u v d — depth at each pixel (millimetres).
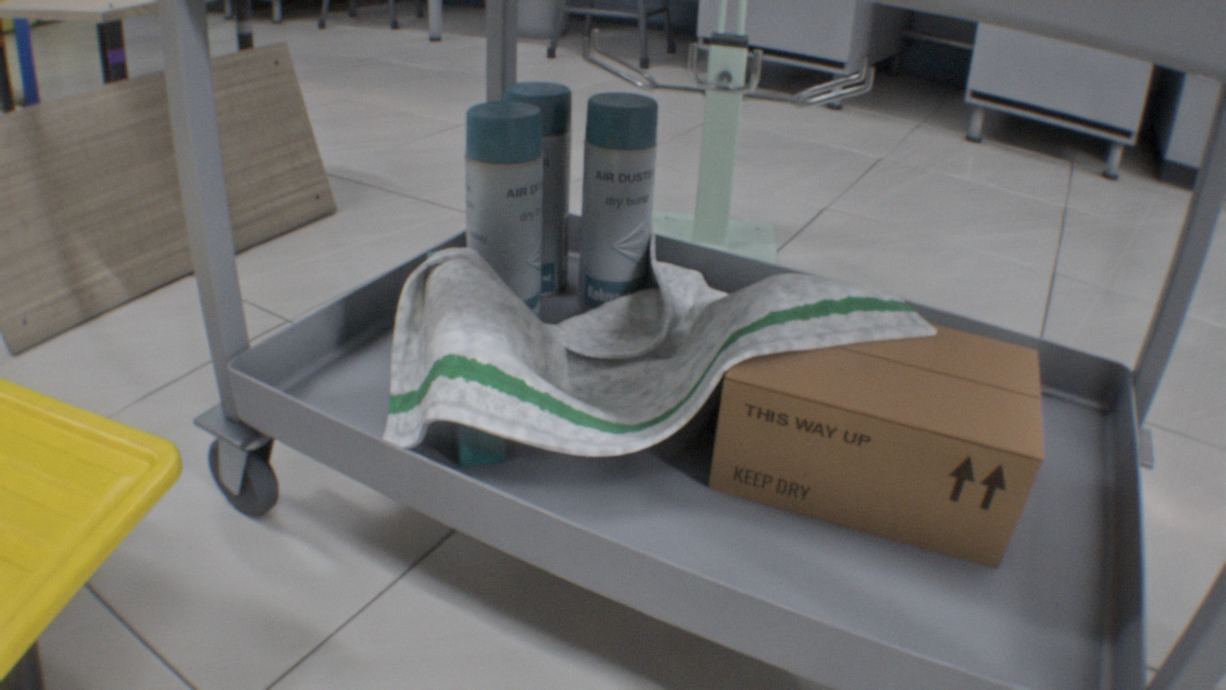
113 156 971
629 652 580
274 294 1035
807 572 488
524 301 708
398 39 2691
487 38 780
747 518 530
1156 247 1381
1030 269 1235
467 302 561
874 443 489
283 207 1198
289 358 634
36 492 447
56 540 416
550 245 766
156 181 1025
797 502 531
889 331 563
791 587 477
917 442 477
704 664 573
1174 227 1498
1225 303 1181
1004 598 468
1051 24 242
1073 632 441
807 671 416
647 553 435
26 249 876
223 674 529
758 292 597
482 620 599
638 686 554
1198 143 1662
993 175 1674
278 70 1184
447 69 2256
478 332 529
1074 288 1183
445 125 1744
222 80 1105
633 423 549
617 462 576
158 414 792
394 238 1206
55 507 440
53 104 898
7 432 482
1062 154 1908
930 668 375
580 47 2623
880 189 1521
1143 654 368
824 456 508
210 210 529
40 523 423
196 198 518
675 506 538
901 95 2313
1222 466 789
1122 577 459
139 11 959
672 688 553
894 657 383
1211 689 310
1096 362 650
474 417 498
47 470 459
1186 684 315
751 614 417
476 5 3415
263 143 1167
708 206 1182
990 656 428
